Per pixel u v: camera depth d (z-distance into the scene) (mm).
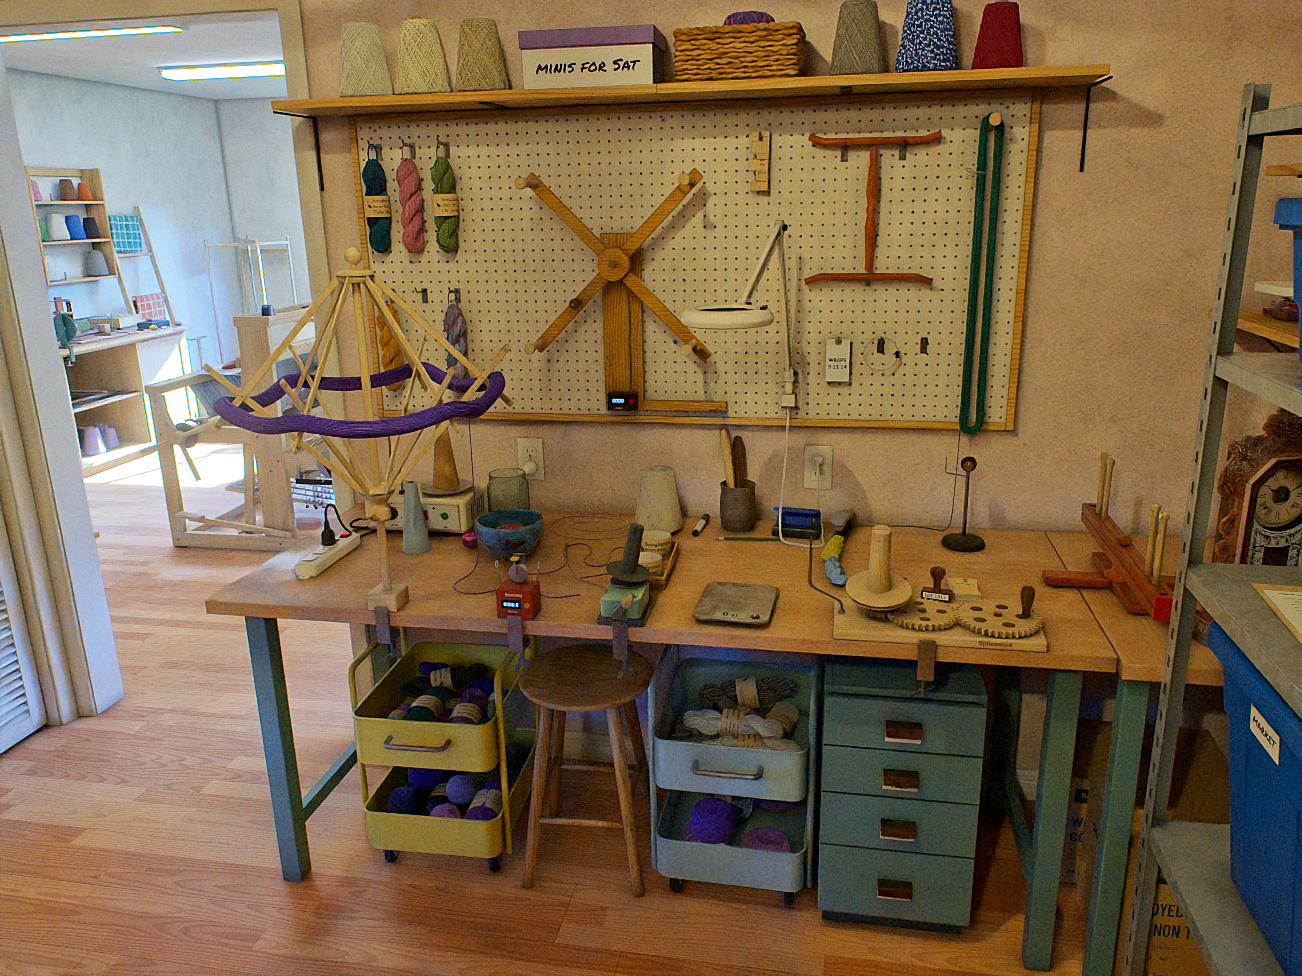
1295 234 1282
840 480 2462
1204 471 1529
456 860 2402
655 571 2088
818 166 2246
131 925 2207
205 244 7595
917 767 1979
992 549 2265
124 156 6908
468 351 2532
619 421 2501
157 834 2527
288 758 2259
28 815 2618
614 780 2719
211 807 2636
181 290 7550
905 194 2227
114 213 6831
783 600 2005
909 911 2075
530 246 2424
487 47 2196
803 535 2359
